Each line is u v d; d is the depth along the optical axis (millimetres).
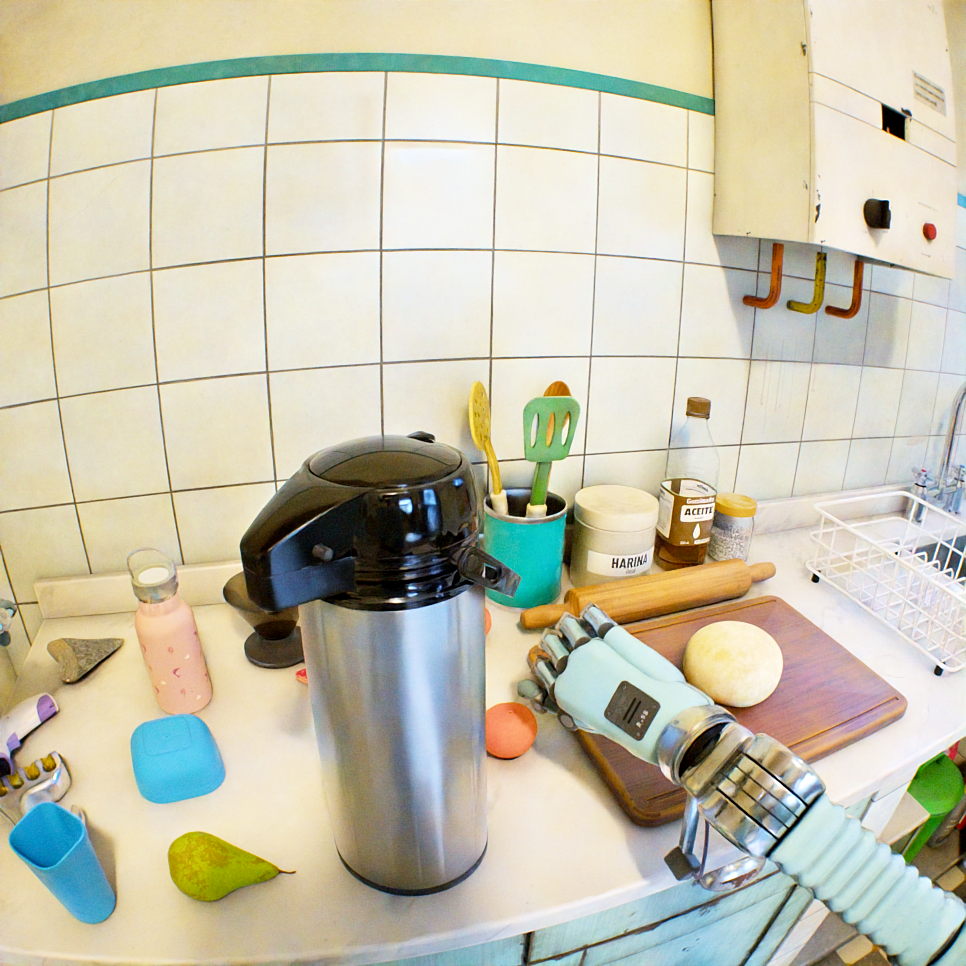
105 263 671
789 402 1076
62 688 660
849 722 634
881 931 300
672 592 863
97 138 599
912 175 715
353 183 738
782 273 973
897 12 599
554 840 531
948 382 1213
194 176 668
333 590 355
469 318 855
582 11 721
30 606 795
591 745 625
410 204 771
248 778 578
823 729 625
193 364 763
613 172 829
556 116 774
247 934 409
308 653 406
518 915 453
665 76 794
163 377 755
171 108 619
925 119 685
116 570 826
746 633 689
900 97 659
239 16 598
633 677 484
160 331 732
